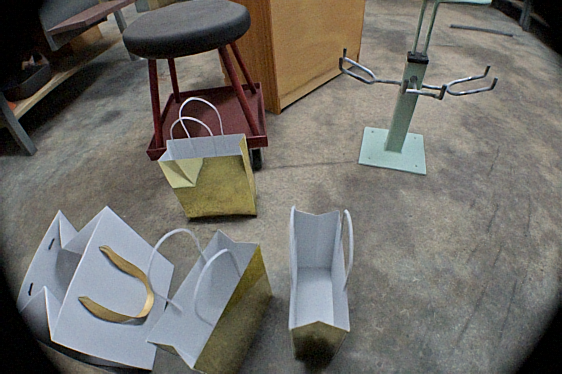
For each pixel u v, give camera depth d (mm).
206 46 552
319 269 574
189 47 538
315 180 769
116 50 1809
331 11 971
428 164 792
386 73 1247
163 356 462
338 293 425
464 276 540
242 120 826
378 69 1282
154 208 724
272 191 747
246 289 387
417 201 694
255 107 878
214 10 575
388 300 520
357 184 749
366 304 518
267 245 626
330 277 561
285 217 681
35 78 946
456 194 703
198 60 1494
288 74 961
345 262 585
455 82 668
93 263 385
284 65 923
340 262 395
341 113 1013
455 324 473
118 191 778
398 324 485
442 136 885
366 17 1991
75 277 347
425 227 636
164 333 334
